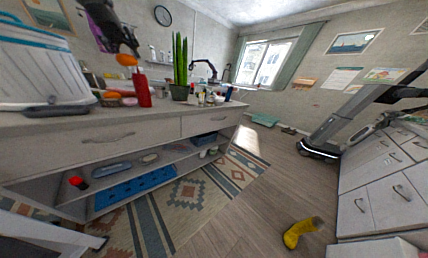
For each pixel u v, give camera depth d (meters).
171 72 2.389
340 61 1.771
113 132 0.411
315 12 1.775
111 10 0.325
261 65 2.712
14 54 0.267
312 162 1.507
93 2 0.301
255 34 2.539
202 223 0.728
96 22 0.326
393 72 1.478
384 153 0.920
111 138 0.420
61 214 0.485
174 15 1.884
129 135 0.443
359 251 0.541
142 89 0.447
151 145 0.555
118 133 0.424
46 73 0.316
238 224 0.750
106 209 0.663
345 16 1.614
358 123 1.831
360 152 1.243
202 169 1.154
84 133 0.360
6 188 0.328
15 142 0.284
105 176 0.602
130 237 0.628
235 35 2.776
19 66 0.279
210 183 1.012
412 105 1.452
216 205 0.843
